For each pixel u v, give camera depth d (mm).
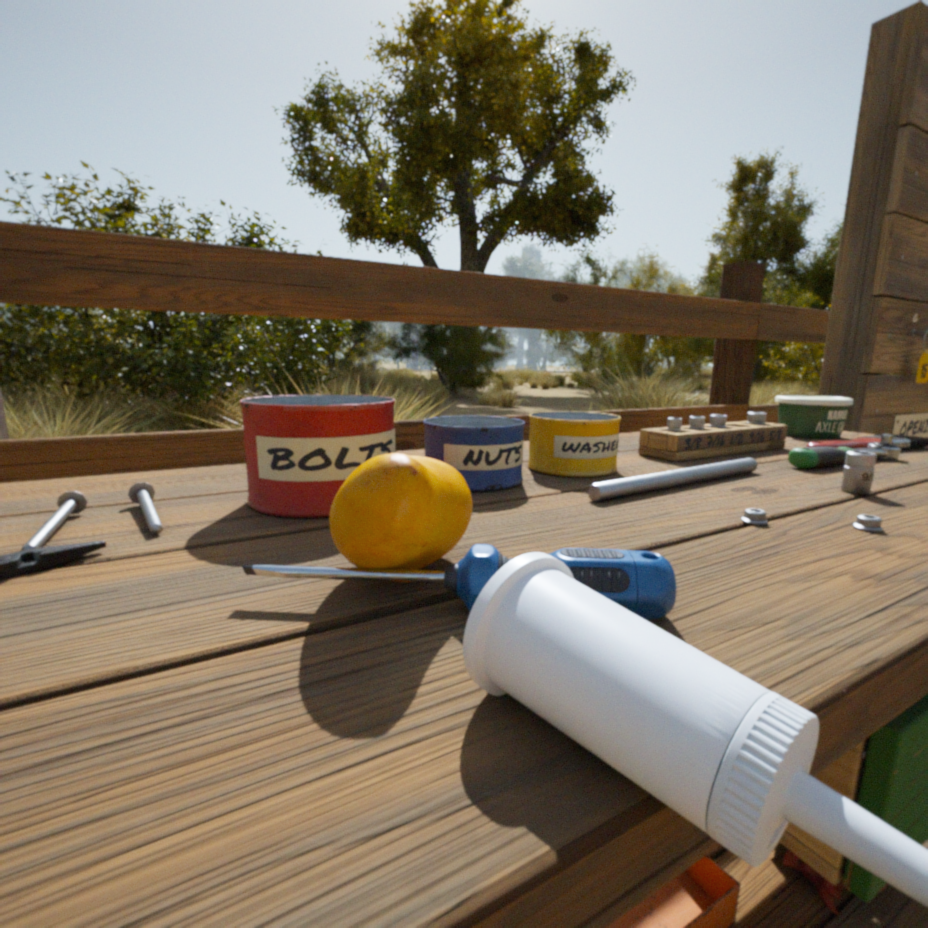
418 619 237
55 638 217
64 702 177
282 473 379
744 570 299
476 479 468
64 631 223
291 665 200
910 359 1254
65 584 269
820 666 204
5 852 123
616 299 1571
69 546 301
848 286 1201
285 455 376
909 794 378
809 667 203
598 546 334
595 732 139
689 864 154
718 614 245
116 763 151
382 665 201
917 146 1094
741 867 733
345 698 181
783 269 26577
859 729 203
